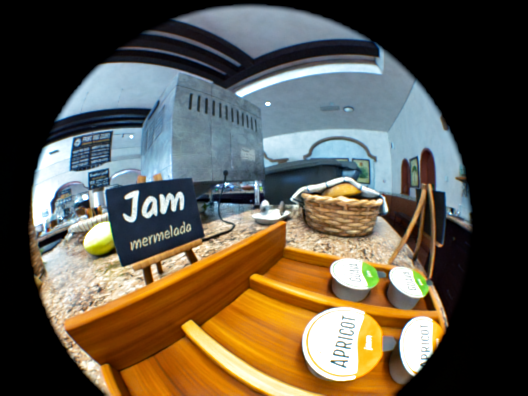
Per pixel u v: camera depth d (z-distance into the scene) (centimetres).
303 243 26.0
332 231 28.3
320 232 31.1
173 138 29.0
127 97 169.5
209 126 36.6
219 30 65.7
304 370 5.0
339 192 33.9
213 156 40.4
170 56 100.9
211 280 9.5
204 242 29.0
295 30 60.5
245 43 109.4
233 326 9.0
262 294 12.5
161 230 11.8
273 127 515.0
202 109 32.9
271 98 290.0
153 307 6.0
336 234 27.9
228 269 10.8
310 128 491.5
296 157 601.0
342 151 474.3
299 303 10.2
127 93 154.4
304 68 165.1
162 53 84.5
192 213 14.6
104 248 20.3
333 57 108.7
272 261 16.7
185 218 13.9
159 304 6.3
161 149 33.1
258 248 13.8
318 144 525.8
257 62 161.1
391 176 360.5
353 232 25.8
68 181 276.6
